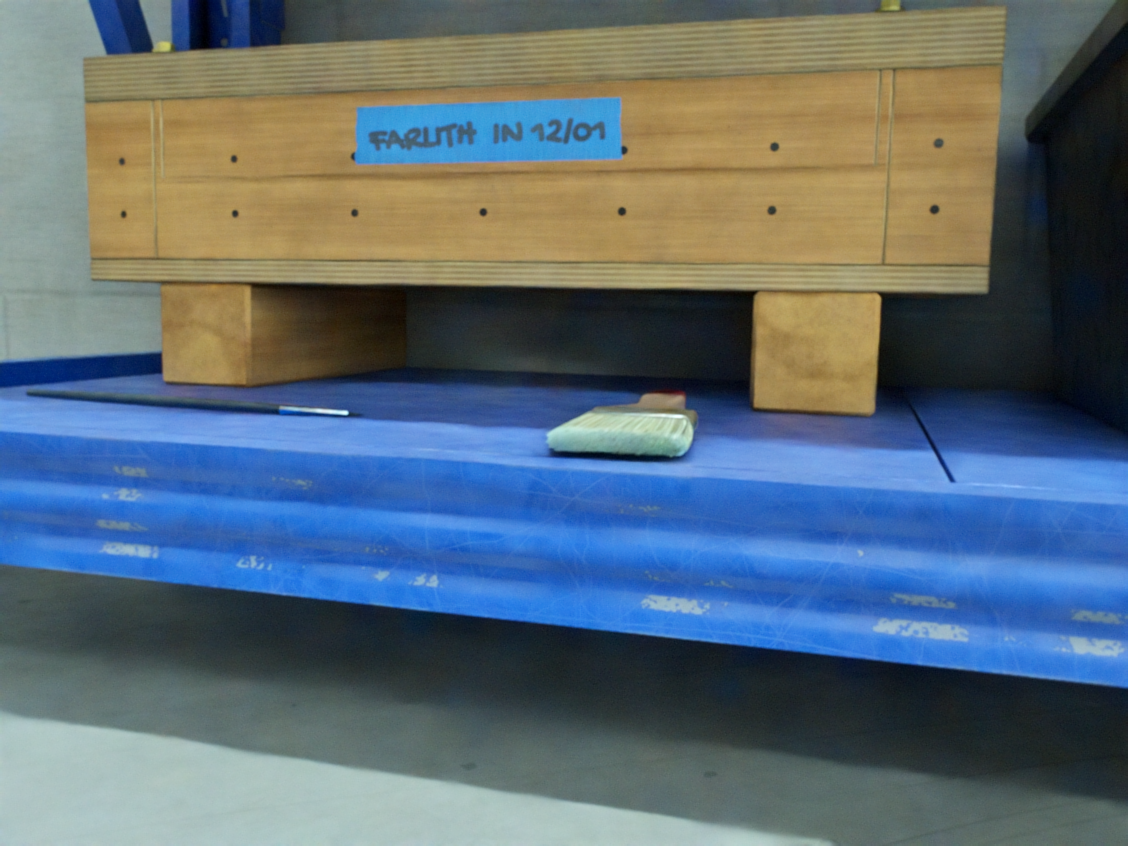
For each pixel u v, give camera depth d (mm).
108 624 619
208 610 650
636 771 437
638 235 593
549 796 413
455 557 392
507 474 380
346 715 490
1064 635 335
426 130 621
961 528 337
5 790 409
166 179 675
